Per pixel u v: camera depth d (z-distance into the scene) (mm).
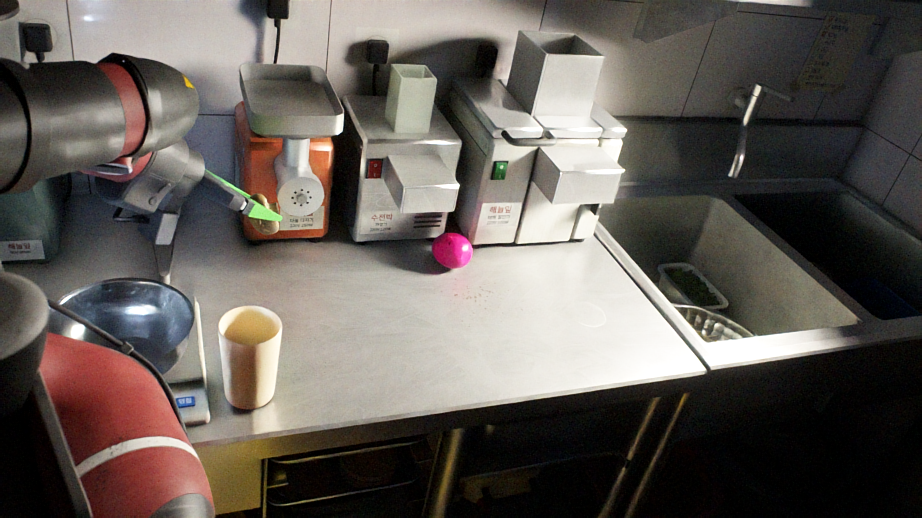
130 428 634
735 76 1598
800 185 1812
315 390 969
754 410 1387
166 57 1174
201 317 1048
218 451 881
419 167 1152
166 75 664
